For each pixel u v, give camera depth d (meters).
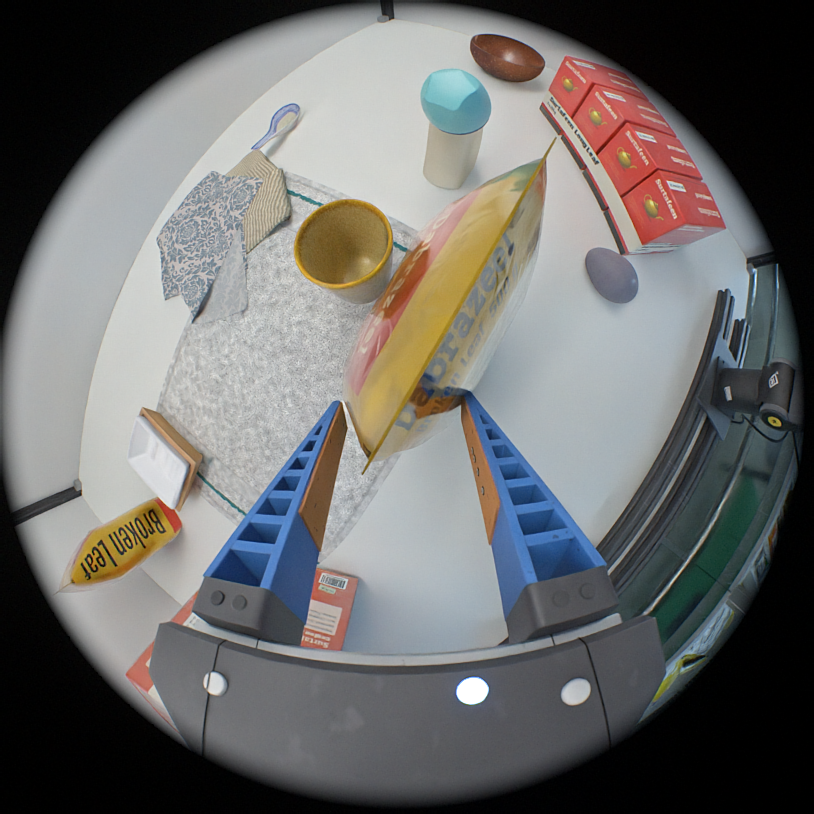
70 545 0.280
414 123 0.295
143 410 0.312
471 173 0.303
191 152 0.280
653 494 0.309
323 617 0.276
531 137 0.289
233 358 0.336
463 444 0.341
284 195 0.294
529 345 0.326
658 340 0.315
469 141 0.215
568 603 0.052
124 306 0.338
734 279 0.286
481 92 0.141
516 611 0.063
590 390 0.328
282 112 0.283
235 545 0.075
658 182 0.175
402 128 0.297
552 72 0.258
